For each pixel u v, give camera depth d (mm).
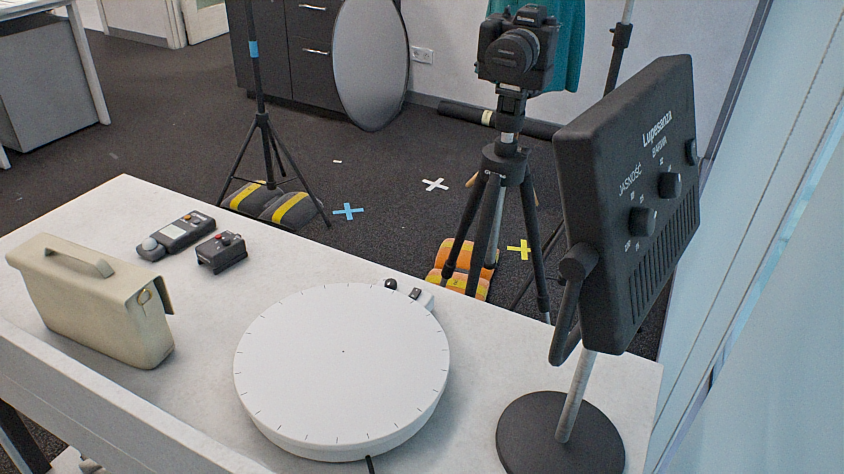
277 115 3370
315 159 2931
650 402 798
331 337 798
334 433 670
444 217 2528
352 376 742
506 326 914
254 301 940
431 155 3015
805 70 905
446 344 796
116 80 3767
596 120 395
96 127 3162
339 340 794
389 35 3160
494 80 1133
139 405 619
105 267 750
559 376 832
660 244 497
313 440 661
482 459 715
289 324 816
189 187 2660
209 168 2815
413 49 3398
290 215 2402
